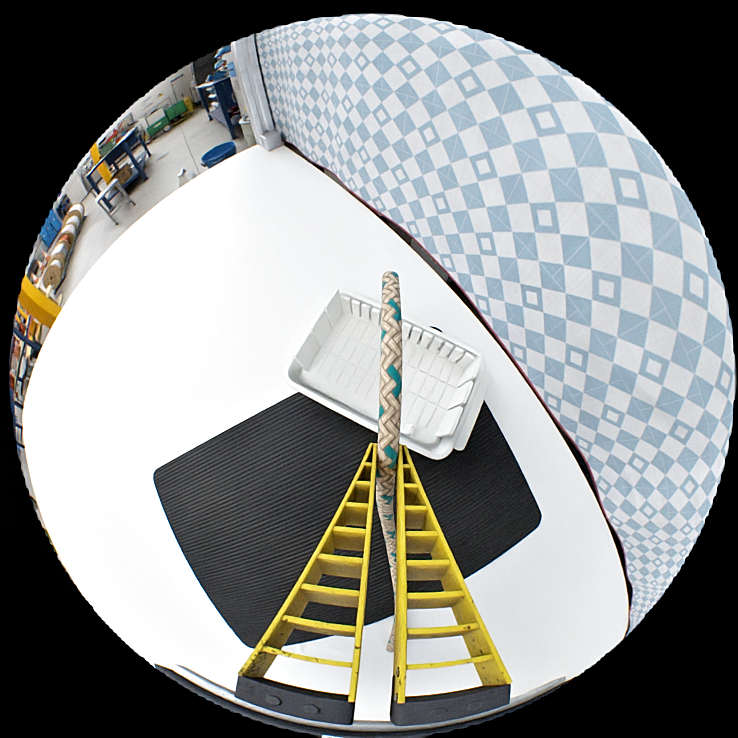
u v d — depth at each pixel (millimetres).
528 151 109
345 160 287
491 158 139
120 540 200
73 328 290
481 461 237
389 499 143
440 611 196
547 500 225
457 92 107
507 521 220
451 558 74
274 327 277
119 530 204
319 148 320
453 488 231
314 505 227
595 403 180
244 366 265
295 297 287
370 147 230
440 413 243
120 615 141
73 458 224
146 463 233
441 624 191
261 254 306
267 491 229
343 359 258
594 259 119
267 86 254
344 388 250
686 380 81
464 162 162
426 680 161
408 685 159
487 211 181
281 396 257
